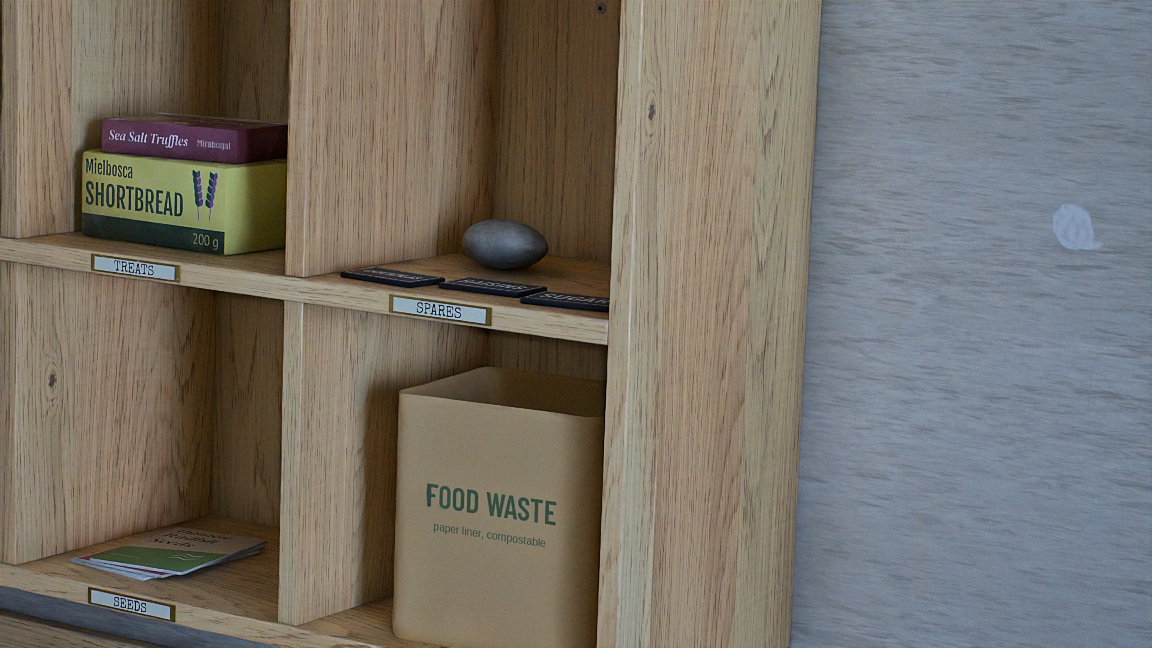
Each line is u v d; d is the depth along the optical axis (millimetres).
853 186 1941
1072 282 1863
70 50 2074
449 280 1927
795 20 1908
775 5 1883
